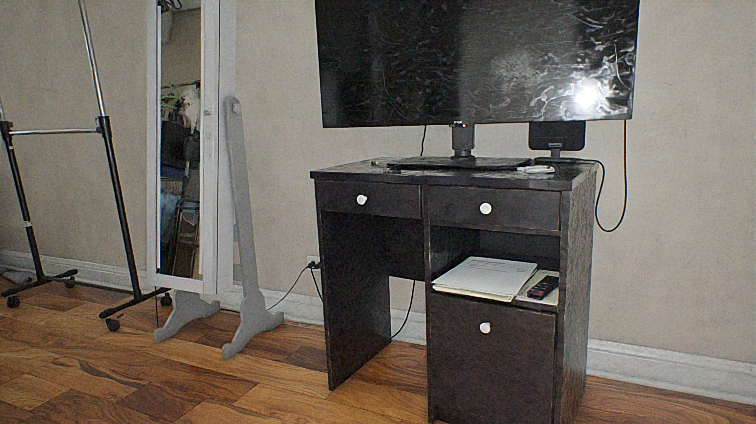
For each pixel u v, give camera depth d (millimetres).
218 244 1922
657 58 1486
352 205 1490
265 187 2254
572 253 1250
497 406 1364
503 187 1231
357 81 1620
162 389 1776
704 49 1431
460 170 1406
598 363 1739
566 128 1476
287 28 2030
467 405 1416
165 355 2030
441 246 1463
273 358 1966
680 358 1623
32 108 2904
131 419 1606
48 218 3065
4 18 2845
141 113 2510
